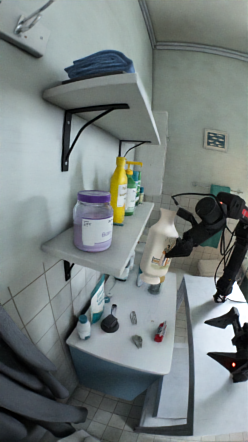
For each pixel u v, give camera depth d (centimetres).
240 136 127.5
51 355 38.6
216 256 166.1
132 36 62.8
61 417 13.1
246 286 112.7
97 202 29.5
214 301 58.3
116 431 31.5
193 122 144.3
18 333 13.6
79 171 43.9
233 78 109.5
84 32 27.6
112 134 60.0
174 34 102.5
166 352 39.2
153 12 74.3
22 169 25.3
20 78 18.8
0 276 22.7
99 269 28.5
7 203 23.4
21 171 25.1
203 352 34.5
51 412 11.6
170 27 92.2
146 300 66.0
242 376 18.0
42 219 32.6
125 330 49.8
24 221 27.7
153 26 96.5
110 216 31.5
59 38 21.7
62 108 31.2
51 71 24.3
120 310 59.9
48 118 28.2
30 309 30.3
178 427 13.2
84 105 29.5
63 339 46.3
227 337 37.7
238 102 117.1
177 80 136.4
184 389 48.6
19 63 17.1
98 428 33.4
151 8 69.0
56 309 41.1
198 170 155.1
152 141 66.8
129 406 51.1
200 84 128.3
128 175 55.5
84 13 23.4
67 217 41.9
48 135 29.5
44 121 27.4
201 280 74.8
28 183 27.3
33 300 31.4
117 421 39.1
